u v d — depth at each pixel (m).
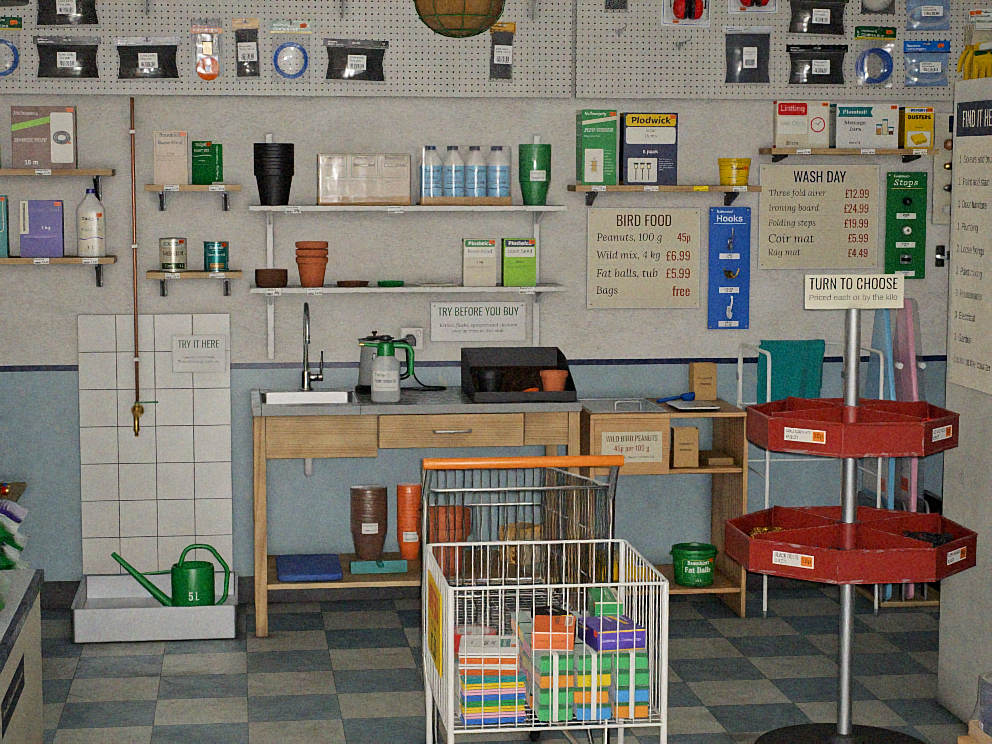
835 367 8.015
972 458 6.032
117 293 7.589
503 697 4.503
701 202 7.863
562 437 7.303
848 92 7.875
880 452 5.371
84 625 7.113
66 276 7.555
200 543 7.732
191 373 7.653
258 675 6.679
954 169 6.155
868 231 7.962
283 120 7.602
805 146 7.706
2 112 7.455
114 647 7.063
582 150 7.584
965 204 6.054
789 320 7.967
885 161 7.948
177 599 7.251
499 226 7.763
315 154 7.633
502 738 5.949
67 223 7.534
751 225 7.902
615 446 7.411
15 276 7.529
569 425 7.297
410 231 7.717
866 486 7.982
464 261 7.550
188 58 7.508
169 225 7.587
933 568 5.370
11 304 7.539
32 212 7.339
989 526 5.902
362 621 7.477
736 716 6.194
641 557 4.769
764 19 7.796
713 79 7.795
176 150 7.395
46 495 7.637
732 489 7.660
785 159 7.891
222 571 7.764
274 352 7.696
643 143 7.627
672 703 6.342
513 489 5.070
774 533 5.540
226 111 7.569
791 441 5.451
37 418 7.600
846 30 7.846
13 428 7.591
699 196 7.859
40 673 5.569
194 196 7.588
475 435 7.235
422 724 6.096
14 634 4.833
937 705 6.327
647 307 7.872
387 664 6.831
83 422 7.617
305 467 7.437
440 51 7.636
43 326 7.564
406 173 7.499
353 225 7.684
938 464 8.122
